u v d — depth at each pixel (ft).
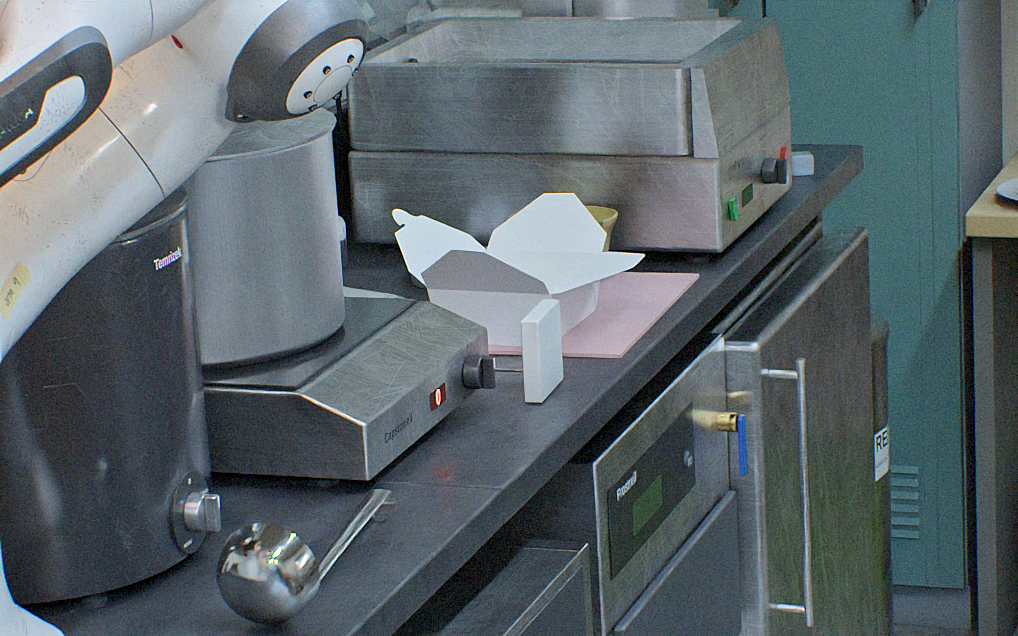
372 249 11.879
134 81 6.674
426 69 11.468
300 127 9.204
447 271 10.213
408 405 9.111
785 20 15.174
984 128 15.735
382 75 11.534
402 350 9.367
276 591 7.723
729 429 11.447
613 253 10.632
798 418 11.660
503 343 10.335
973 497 15.818
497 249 10.841
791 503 12.078
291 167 9.061
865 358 13.286
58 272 6.661
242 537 7.766
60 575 7.974
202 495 8.245
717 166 11.199
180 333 8.172
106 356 7.904
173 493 8.176
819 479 12.529
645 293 10.922
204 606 8.029
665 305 10.742
